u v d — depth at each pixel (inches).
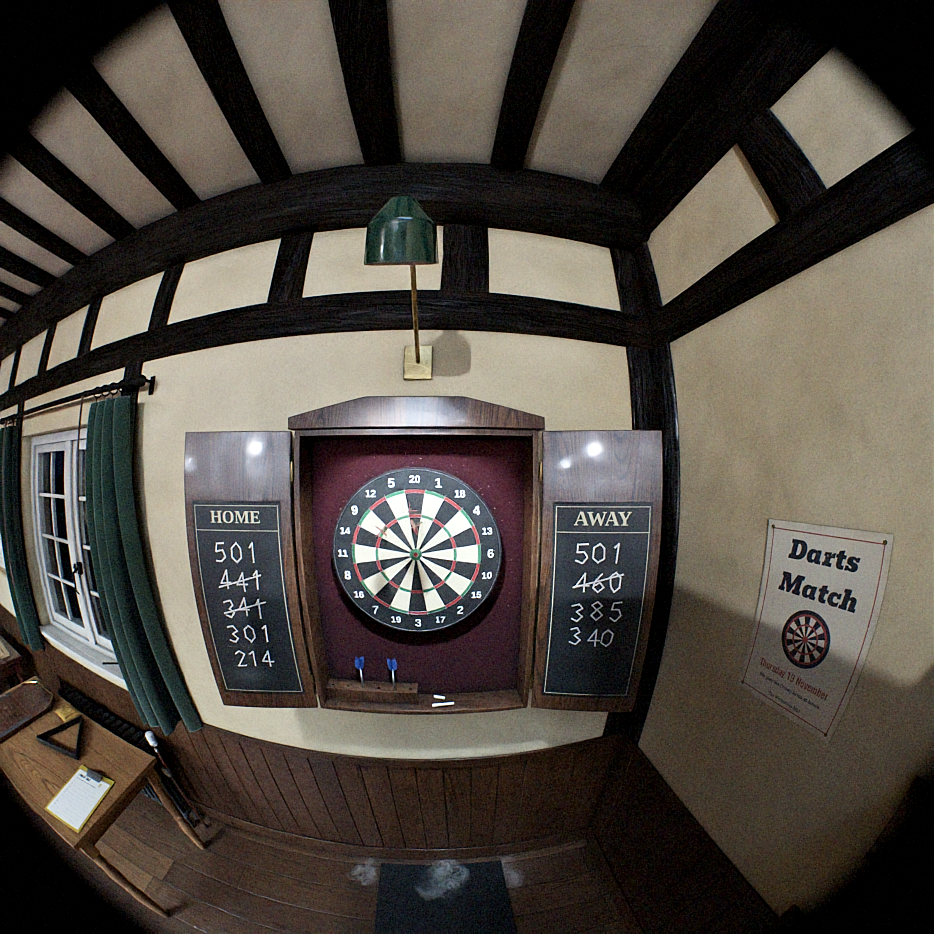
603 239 35.04
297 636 28.77
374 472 33.31
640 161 25.44
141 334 29.67
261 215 27.69
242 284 32.03
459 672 34.06
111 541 25.24
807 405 16.04
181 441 31.31
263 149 21.60
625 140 23.54
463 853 34.05
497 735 35.04
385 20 8.98
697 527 29.88
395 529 32.02
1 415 23.14
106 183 13.76
